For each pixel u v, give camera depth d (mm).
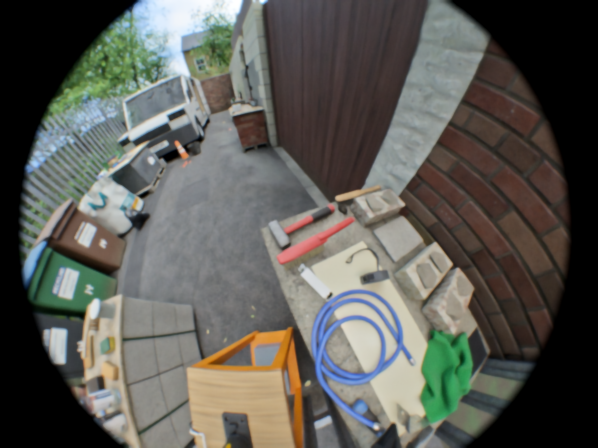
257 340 722
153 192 1904
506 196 155
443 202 356
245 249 1247
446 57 126
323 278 378
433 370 194
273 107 1798
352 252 419
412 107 309
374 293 333
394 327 286
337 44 447
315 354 261
